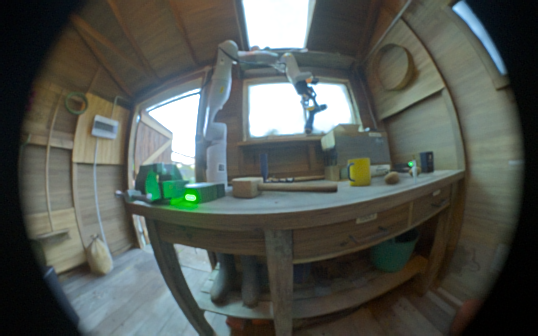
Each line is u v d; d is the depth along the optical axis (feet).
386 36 1.473
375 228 0.832
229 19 1.908
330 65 2.696
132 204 0.767
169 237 0.902
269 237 0.839
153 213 0.752
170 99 3.978
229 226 0.724
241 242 0.876
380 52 1.747
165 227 0.908
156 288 1.516
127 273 1.482
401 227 0.812
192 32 1.987
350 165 1.205
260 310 1.137
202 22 1.809
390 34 1.260
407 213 0.816
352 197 0.824
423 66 0.937
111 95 2.112
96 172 1.867
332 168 1.992
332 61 2.529
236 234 0.881
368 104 2.700
